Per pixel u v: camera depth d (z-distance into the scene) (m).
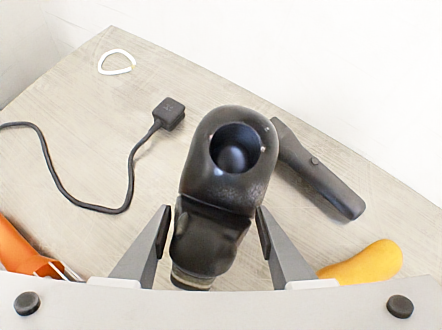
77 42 0.660
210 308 0.053
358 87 0.330
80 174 0.349
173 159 0.372
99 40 0.485
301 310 0.053
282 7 0.308
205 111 0.417
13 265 0.235
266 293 0.057
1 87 0.656
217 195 0.131
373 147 0.385
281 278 0.089
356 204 0.327
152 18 0.446
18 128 0.376
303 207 0.355
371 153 0.395
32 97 0.407
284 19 0.320
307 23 0.306
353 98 0.347
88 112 0.399
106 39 0.488
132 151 0.358
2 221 0.265
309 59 0.344
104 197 0.338
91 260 0.298
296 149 0.350
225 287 0.300
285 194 0.362
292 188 0.367
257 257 0.319
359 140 0.392
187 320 0.050
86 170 0.353
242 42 0.385
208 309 0.053
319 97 0.380
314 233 0.339
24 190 0.329
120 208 0.326
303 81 0.376
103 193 0.340
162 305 0.053
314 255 0.325
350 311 0.051
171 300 0.055
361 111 0.354
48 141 0.369
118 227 0.321
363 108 0.348
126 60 0.460
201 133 0.134
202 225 0.120
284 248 0.101
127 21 0.487
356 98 0.344
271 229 0.114
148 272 0.093
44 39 0.705
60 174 0.346
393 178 0.389
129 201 0.334
